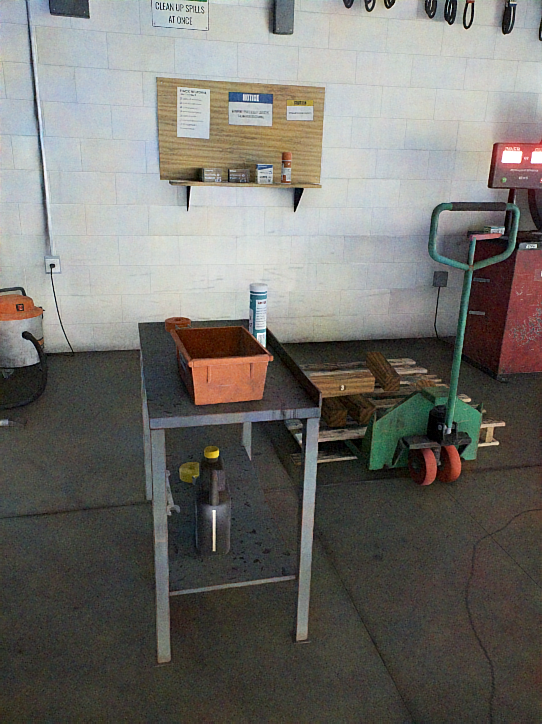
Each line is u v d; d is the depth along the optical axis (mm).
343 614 1937
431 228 2272
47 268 4087
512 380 4046
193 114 4023
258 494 2188
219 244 4344
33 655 1753
